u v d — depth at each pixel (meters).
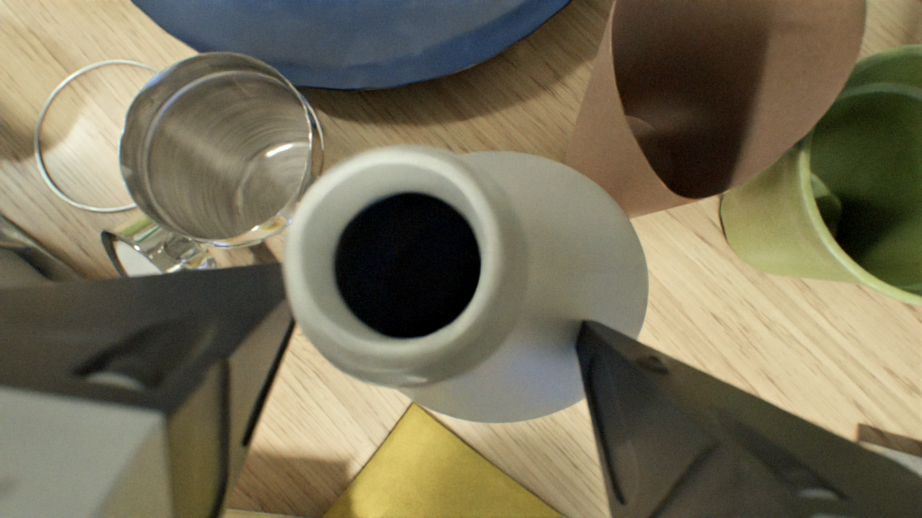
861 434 0.243
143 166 0.184
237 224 0.253
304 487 0.242
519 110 0.263
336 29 0.254
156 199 0.184
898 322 0.249
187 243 0.193
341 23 0.256
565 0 0.245
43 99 0.266
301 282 0.056
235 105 0.212
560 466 0.242
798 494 0.053
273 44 0.248
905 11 0.267
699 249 0.254
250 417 0.075
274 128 0.243
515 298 0.069
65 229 0.257
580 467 0.242
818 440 0.070
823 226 0.168
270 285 0.082
